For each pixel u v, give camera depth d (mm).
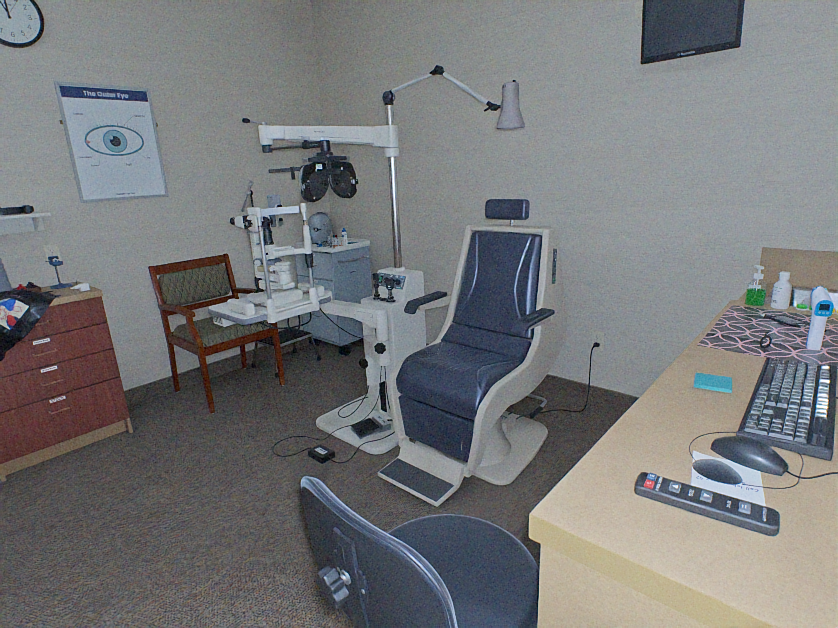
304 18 3680
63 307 2471
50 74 2605
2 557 1903
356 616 815
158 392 3299
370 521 2029
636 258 2573
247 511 2122
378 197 3729
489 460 2334
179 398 3260
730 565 623
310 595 1680
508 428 2589
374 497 2178
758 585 591
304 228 2220
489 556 1007
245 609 1634
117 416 2746
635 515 722
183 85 3120
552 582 745
